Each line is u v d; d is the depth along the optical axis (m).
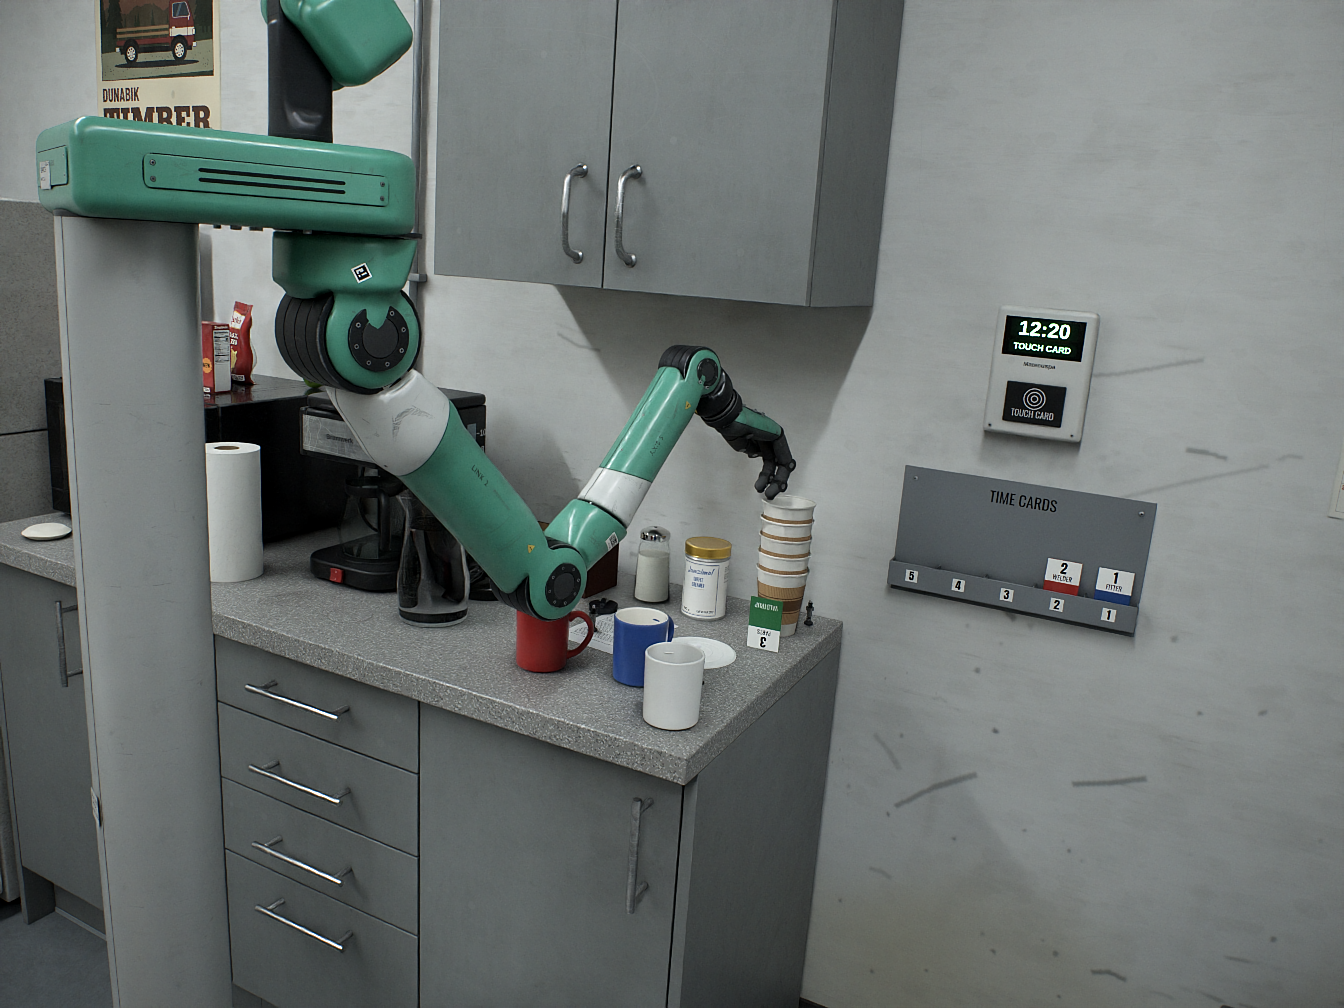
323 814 1.669
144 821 0.991
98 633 0.947
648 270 1.516
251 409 1.921
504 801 1.481
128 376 0.894
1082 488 1.618
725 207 1.444
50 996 1.996
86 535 0.927
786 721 1.615
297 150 0.905
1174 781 1.630
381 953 1.665
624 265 1.533
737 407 1.501
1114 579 1.613
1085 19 1.499
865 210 1.580
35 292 2.056
